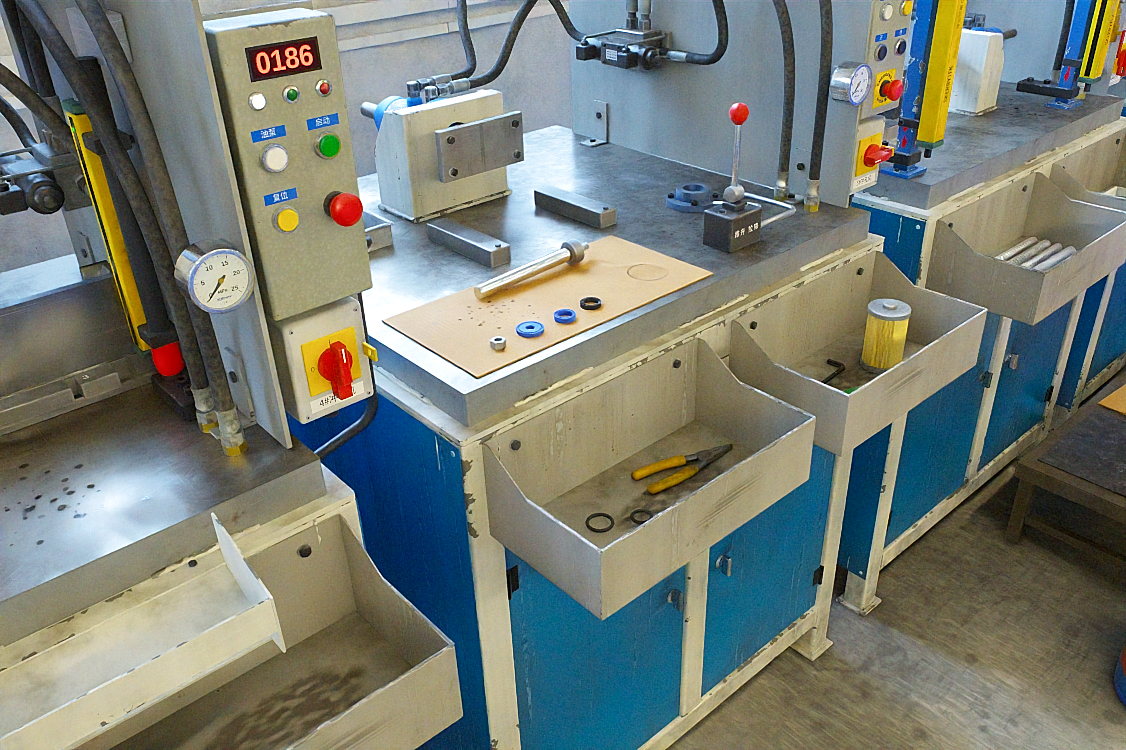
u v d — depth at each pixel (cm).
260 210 95.4
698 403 147.4
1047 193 204.1
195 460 106.5
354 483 149.6
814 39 162.4
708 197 172.5
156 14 91.0
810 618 210.0
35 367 113.7
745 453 141.3
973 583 237.5
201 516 98.4
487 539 127.0
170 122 98.8
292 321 104.9
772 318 154.5
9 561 92.3
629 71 197.8
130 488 102.2
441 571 135.9
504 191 181.6
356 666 107.2
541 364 124.7
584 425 131.8
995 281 176.8
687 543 119.4
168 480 103.3
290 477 104.2
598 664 159.1
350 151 99.8
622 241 158.8
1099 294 268.2
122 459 107.1
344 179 100.5
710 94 183.7
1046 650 217.6
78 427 113.3
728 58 177.5
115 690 82.1
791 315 158.2
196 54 87.0
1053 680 210.0
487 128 164.2
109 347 118.8
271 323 105.7
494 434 120.7
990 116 219.7
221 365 102.2
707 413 146.7
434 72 295.5
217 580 97.5
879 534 219.4
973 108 220.3
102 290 115.8
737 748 197.0
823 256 162.5
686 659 177.7
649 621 165.2
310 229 99.9
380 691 90.6
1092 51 215.5
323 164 98.2
